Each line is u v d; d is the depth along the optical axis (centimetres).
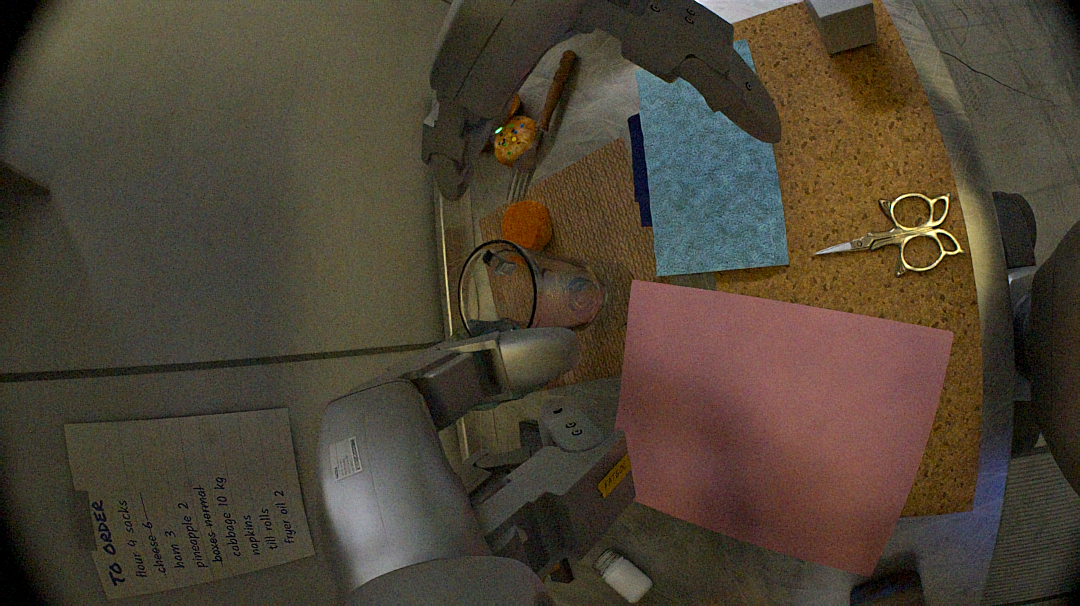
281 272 33.0
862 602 21.0
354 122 40.5
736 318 31.3
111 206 19.8
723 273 32.0
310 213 35.9
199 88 25.9
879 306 24.2
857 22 19.9
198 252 26.5
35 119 12.8
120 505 17.3
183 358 24.6
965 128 18.6
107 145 19.1
